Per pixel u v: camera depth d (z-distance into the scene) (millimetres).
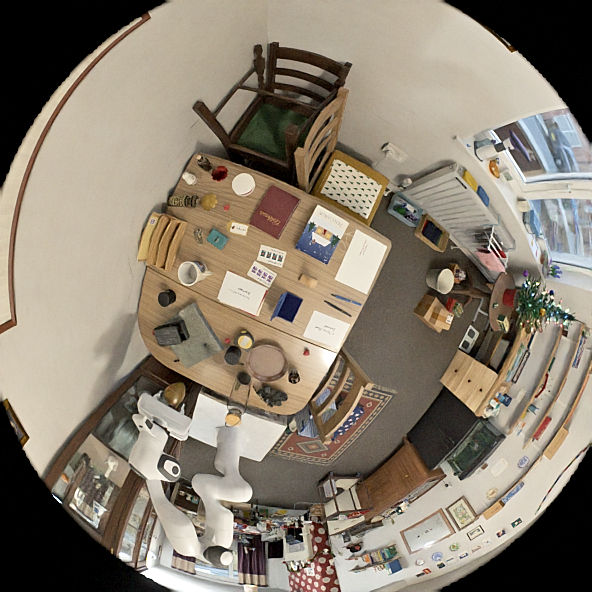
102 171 247
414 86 408
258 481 2003
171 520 202
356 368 770
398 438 2055
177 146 490
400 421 1966
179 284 685
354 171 918
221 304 723
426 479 1279
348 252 731
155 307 689
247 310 729
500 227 774
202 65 269
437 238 1476
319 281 742
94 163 205
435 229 1459
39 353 143
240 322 742
